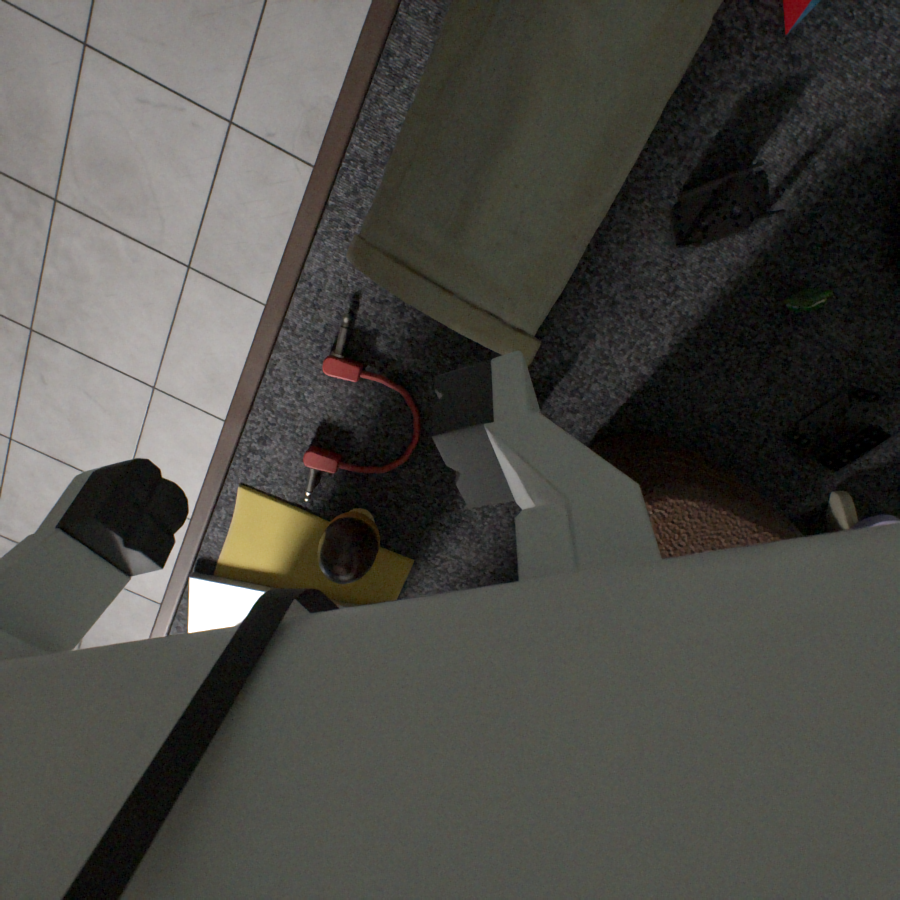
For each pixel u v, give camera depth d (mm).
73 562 97
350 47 991
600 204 201
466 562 444
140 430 1296
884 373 369
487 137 201
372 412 402
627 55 184
